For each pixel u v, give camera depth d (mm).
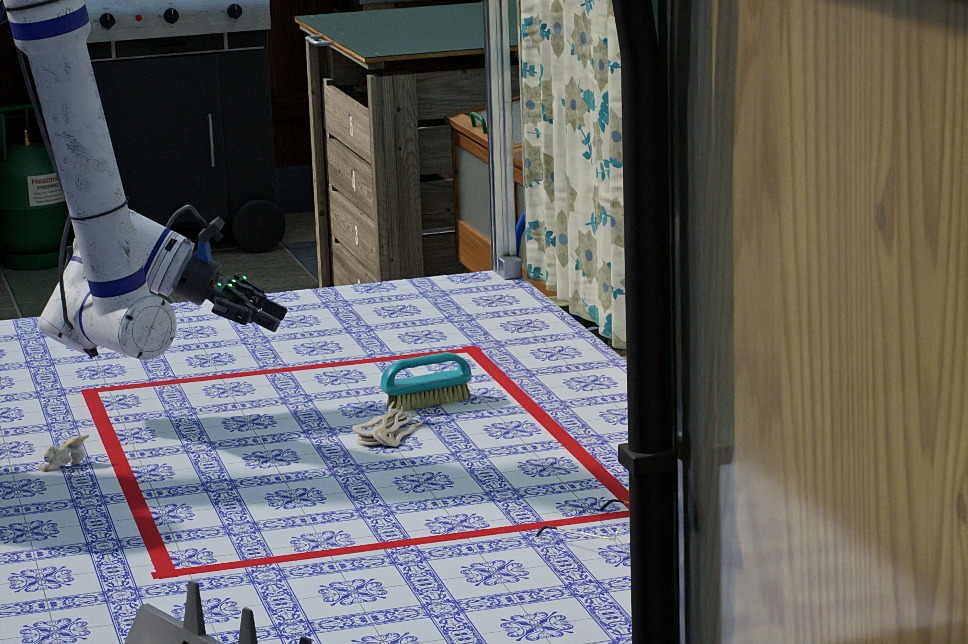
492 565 3029
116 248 3484
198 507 3282
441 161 6109
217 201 7782
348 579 2999
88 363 4003
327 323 4200
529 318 4186
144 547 3136
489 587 2956
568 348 3992
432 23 6417
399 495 3301
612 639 2784
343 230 6583
